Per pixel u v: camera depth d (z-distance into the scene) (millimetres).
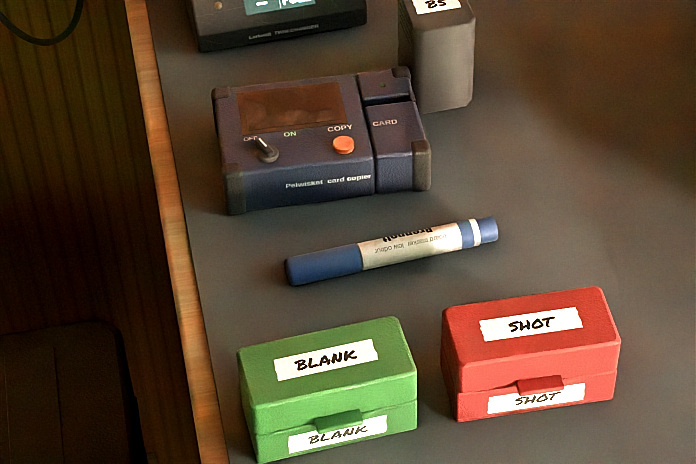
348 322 921
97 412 1180
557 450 854
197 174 1012
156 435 1692
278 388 824
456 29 999
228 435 866
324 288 941
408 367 831
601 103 1051
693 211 978
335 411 834
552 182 999
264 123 992
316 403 825
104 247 1471
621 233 966
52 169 1387
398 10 1034
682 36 1098
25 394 1191
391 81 1019
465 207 985
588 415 870
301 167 966
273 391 822
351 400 831
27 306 1507
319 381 826
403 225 976
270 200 982
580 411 872
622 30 1104
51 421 1173
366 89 1014
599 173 1004
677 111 1043
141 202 1438
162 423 1680
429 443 859
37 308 1512
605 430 862
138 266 1498
